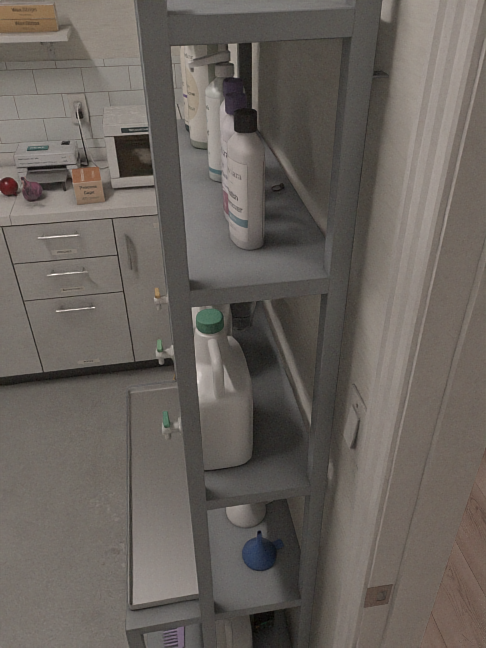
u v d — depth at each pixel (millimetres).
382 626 1004
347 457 963
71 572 1990
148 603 1242
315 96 925
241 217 817
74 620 1858
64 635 1821
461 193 533
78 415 2605
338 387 970
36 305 2468
